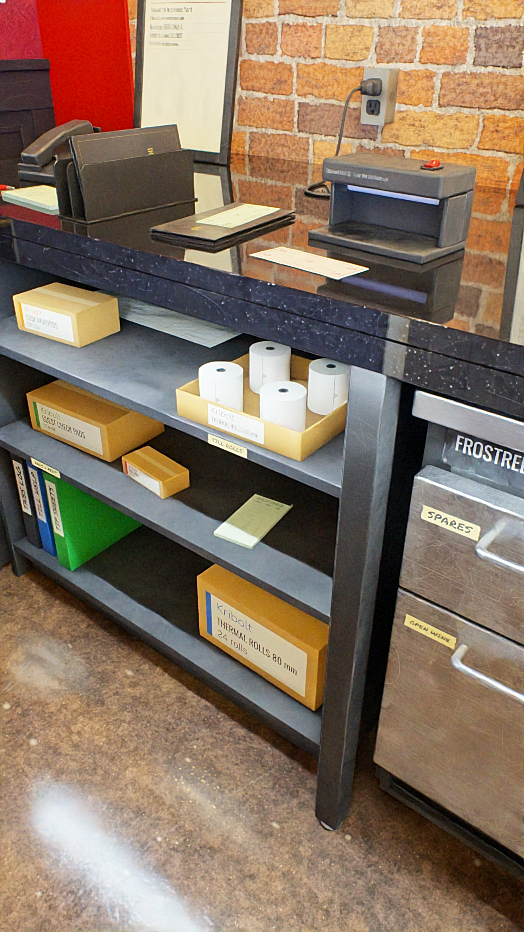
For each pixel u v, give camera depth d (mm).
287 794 1453
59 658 1761
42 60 2041
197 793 1453
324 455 1166
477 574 957
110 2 1836
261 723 1601
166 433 1779
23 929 1231
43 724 1594
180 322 1685
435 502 951
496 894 1289
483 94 1376
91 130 1505
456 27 1357
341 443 1201
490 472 931
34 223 1129
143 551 1933
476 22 1332
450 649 1045
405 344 793
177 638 1658
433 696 1109
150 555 1918
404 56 1440
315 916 1254
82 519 1827
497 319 771
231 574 1580
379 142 1548
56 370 1455
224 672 1572
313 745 1426
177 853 1347
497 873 1321
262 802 1438
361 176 987
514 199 1325
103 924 1239
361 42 1483
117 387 1379
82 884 1297
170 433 1779
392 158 1020
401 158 1021
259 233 1086
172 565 1884
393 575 1357
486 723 1061
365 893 1288
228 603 1532
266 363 1312
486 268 937
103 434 1622
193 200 1286
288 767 1506
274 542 1405
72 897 1277
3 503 1885
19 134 2083
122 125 1986
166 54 1634
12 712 1621
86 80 2002
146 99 1701
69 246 1095
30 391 1831
